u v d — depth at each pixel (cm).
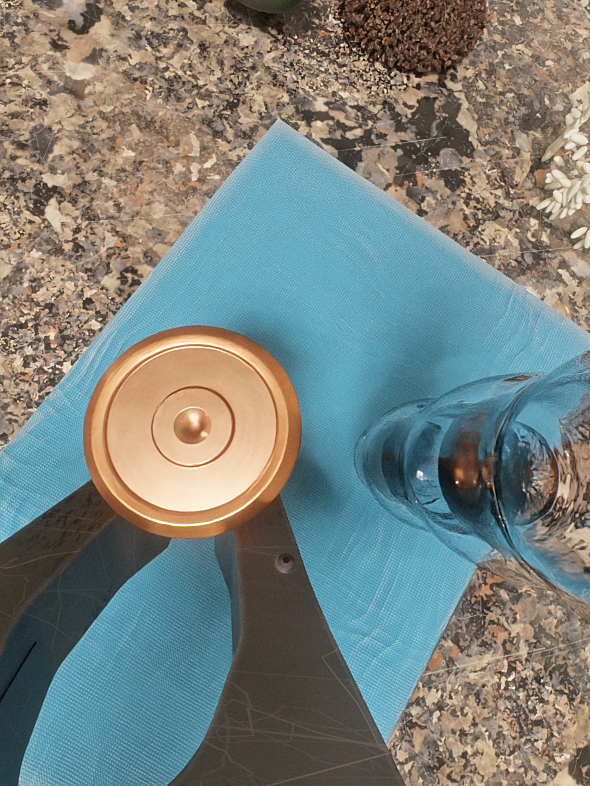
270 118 18.0
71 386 14.5
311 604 6.6
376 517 15.1
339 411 15.7
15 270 15.3
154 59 17.8
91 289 15.6
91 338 15.2
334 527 14.9
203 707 13.2
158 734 12.8
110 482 7.3
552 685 15.1
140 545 8.6
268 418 8.0
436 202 18.4
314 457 15.2
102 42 17.6
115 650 13.1
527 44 20.9
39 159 16.2
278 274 16.3
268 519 8.0
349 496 15.1
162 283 15.6
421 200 18.3
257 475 7.7
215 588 13.9
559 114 20.3
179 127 17.3
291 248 16.6
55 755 12.4
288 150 17.4
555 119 20.2
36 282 15.3
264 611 6.3
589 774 14.7
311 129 18.2
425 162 18.7
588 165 16.0
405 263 17.1
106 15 17.9
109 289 15.6
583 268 18.8
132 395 7.7
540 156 19.6
